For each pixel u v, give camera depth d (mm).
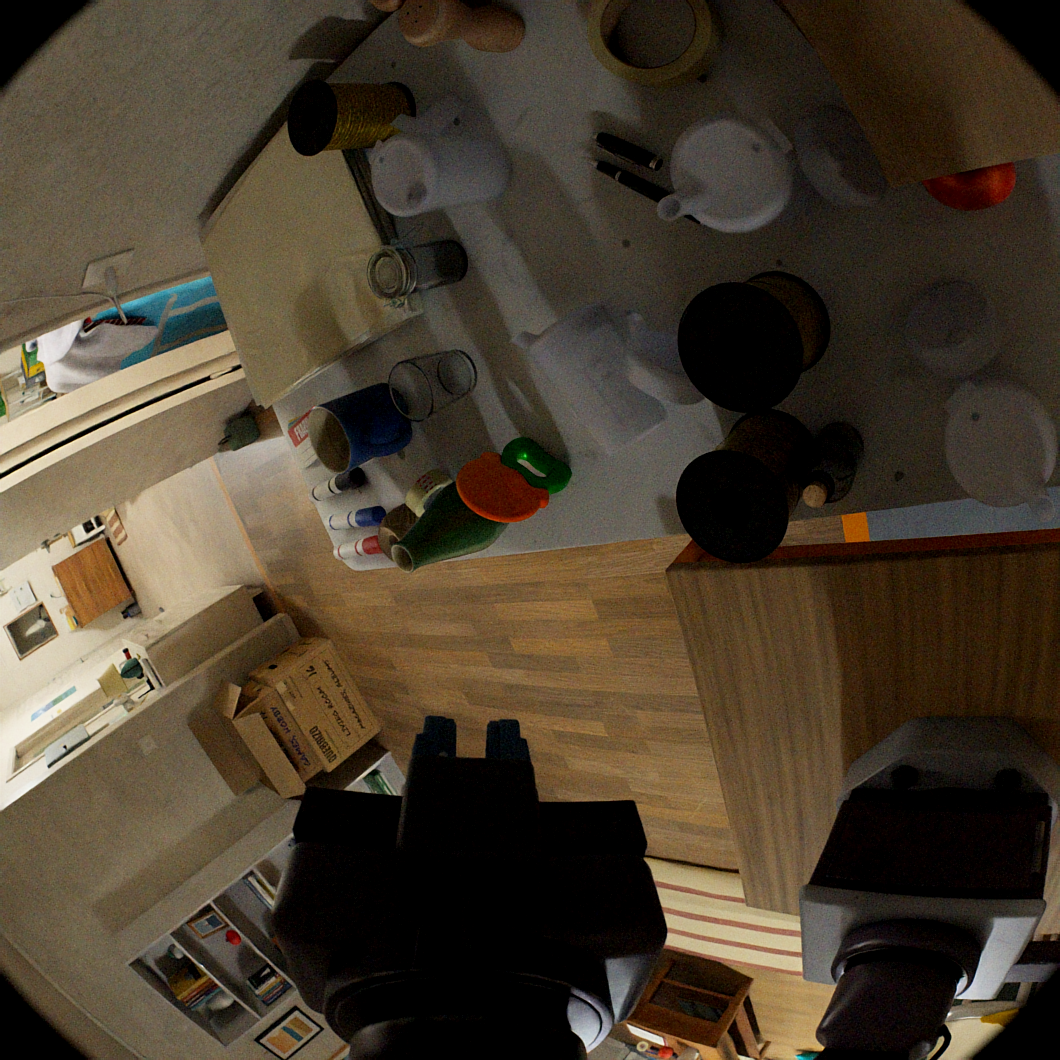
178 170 602
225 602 3076
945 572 383
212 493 3142
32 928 1722
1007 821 325
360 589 2509
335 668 2928
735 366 360
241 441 2404
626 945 118
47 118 333
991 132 175
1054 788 333
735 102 347
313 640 3004
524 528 674
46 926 1787
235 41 403
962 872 311
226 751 2739
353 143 489
